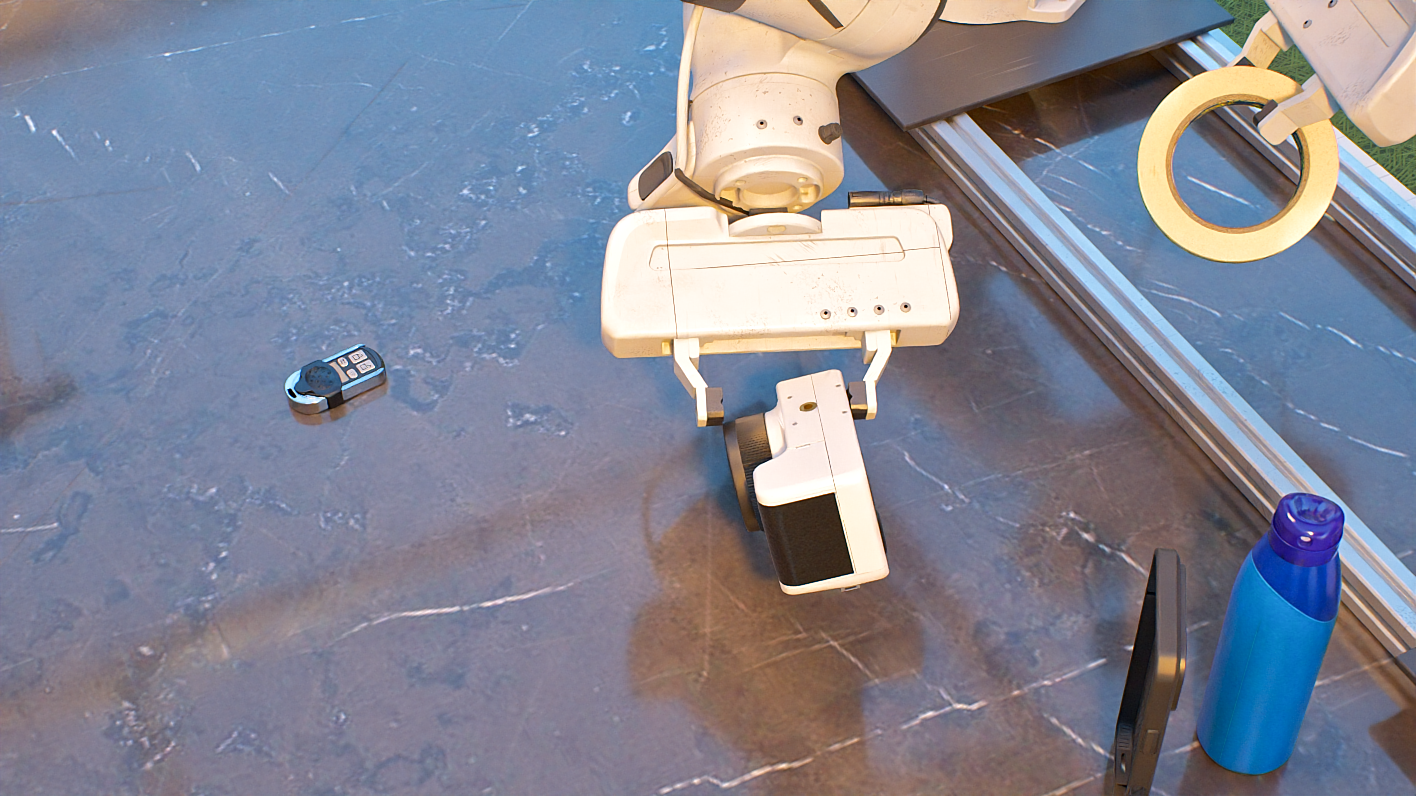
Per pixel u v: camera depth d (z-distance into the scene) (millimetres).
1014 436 1270
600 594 1185
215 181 1468
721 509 1231
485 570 1200
